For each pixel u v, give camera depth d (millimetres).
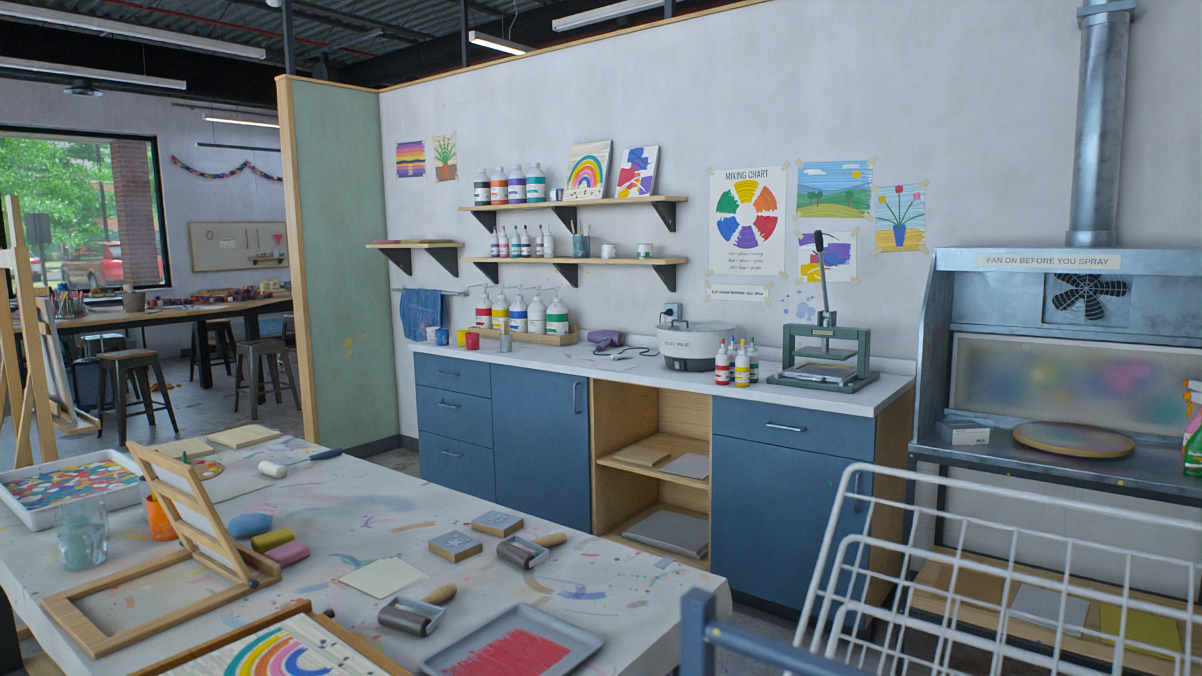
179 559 1447
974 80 2329
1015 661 2236
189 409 5860
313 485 1907
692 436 3232
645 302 3303
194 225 8545
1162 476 1740
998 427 2219
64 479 1868
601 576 1376
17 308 6692
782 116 2767
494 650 1124
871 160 2576
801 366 2555
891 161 2534
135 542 1545
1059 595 2177
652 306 3281
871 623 2342
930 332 2106
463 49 4949
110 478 1875
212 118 7599
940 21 2368
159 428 5264
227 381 7023
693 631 602
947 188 2429
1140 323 2038
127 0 6772
